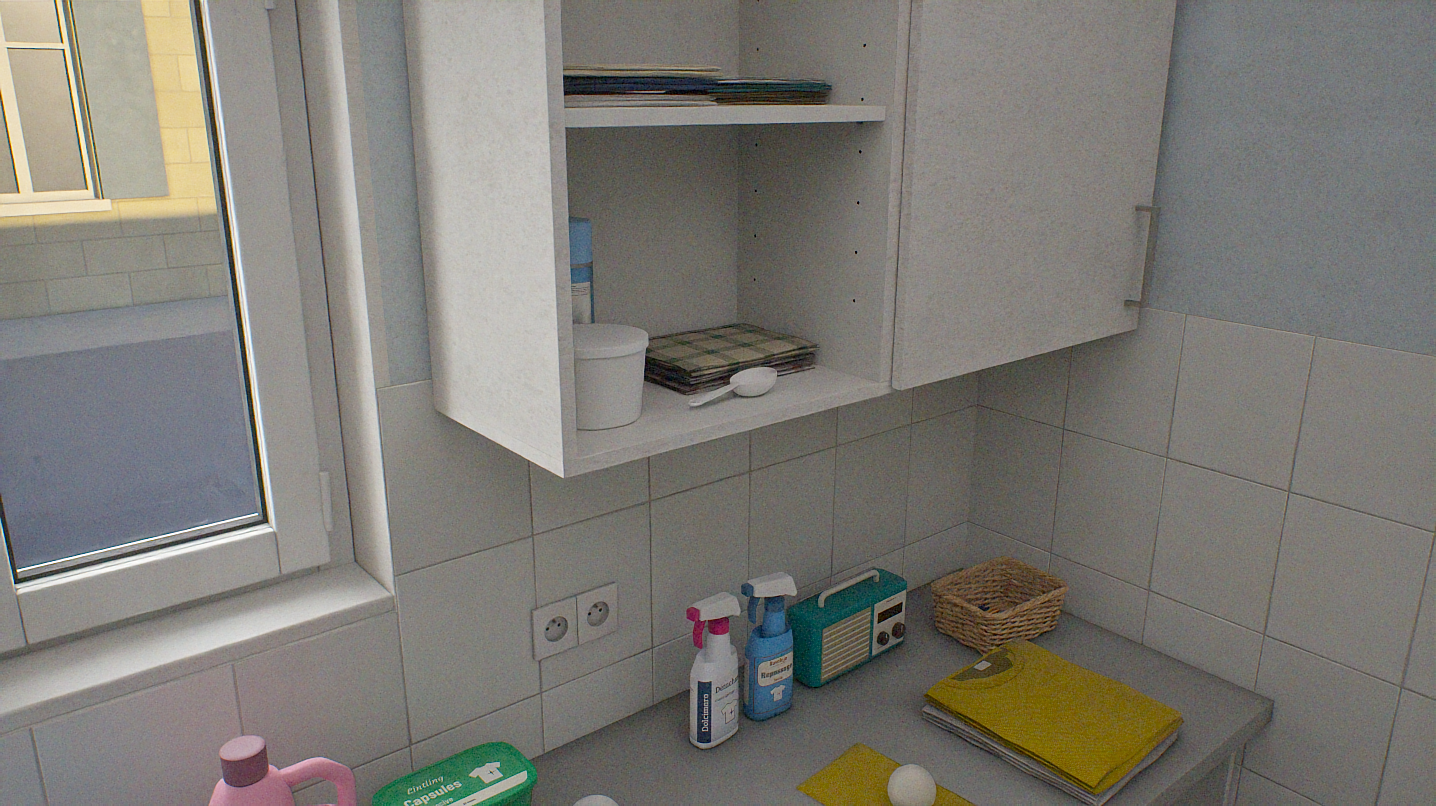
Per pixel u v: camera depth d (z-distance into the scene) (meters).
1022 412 1.971
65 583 1.182
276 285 1.256
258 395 1.274
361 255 1.204
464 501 1.359
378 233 1.210
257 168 1.213
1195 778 1.532
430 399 1.295
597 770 1.500
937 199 1.322
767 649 1.584
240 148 1.196
